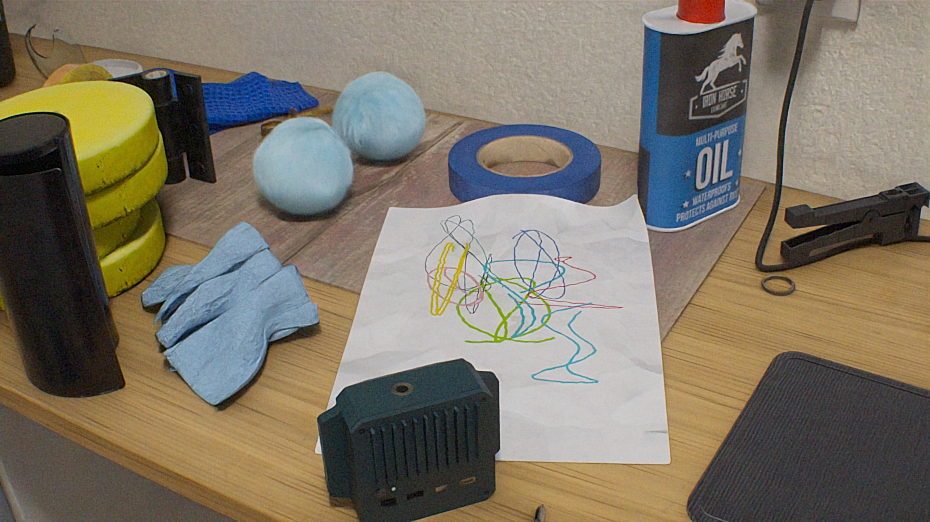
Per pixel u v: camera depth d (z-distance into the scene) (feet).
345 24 3.469
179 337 2.298
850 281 2.518
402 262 2.623
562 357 2.278
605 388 2.190
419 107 3.073
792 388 2.154
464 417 1.804
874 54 2.644
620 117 3.126
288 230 2.778
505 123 3.343
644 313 2.409
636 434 2.066
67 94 2.620
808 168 2.897
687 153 2.617
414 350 2.324
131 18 3.968
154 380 2.248
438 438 1.787
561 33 3.090
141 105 2.528
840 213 2.541
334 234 2.753
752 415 2.085
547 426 2.096
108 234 2.483
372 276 2.570
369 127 2.967
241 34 3.720
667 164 2.628
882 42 2.618
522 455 2.025
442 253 2.655
